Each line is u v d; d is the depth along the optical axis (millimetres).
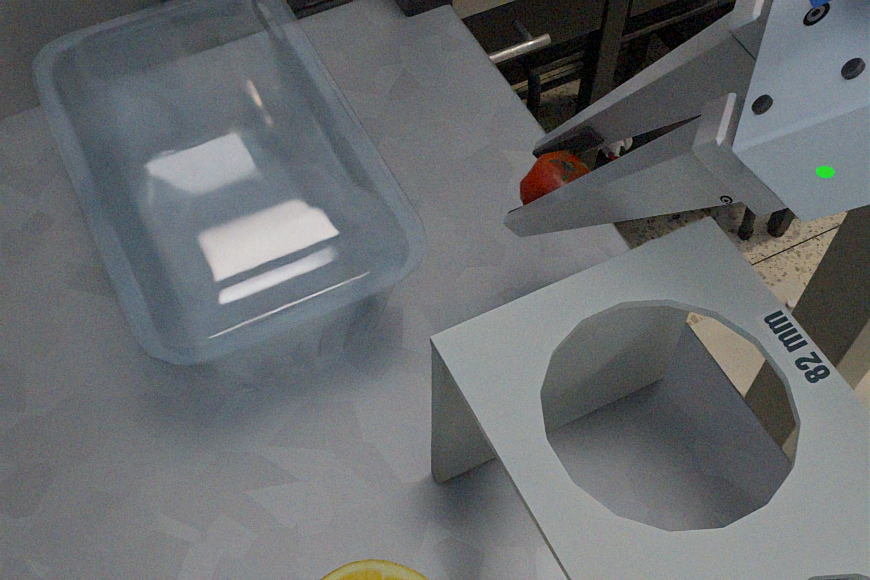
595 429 439
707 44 338
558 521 303
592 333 378
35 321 468
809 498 308
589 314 343
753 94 290
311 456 432
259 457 432
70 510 418
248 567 406
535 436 318
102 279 481
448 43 568
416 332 466
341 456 432
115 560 407
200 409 444
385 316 470
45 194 508
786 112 273
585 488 425
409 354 459
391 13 581
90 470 428
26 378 452
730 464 431
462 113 539
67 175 515
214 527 415
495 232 497
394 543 411
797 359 334
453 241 494
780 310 344
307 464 430
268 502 421
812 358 334
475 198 508
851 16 276
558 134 399
